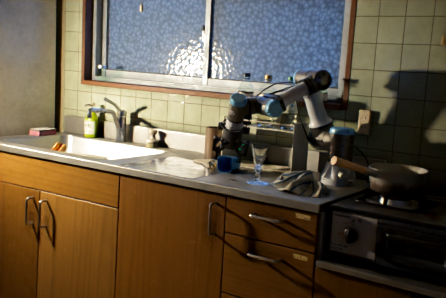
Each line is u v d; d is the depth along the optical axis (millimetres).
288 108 2547
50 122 3432
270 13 2804
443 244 1839
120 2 3328
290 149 2691
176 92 2998
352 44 2525
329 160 2382
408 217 1938
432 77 2367
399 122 2445
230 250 2253
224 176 2415
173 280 2408
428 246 1844
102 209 2588
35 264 2836
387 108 2467
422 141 2403
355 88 2532
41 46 3329
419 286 1886
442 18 2335
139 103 3164
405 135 2436
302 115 2669
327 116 2467
